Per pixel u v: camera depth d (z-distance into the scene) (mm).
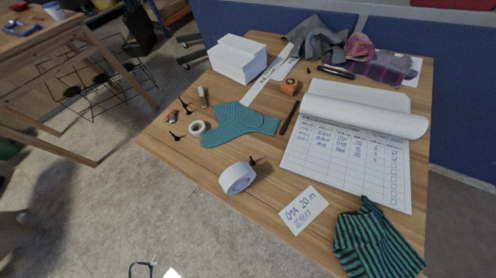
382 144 393
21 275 926
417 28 533
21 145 1506
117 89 1759
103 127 1505
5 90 1376
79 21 898
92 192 1157
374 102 467
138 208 1055
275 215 344
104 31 2794
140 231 978
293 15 701
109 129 1482
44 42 835
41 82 880
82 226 1035
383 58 555
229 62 550
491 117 609
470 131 682
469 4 453
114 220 1031
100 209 1082
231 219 954
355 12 595
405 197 327
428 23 512
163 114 552
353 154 388
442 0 471
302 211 342
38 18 912
